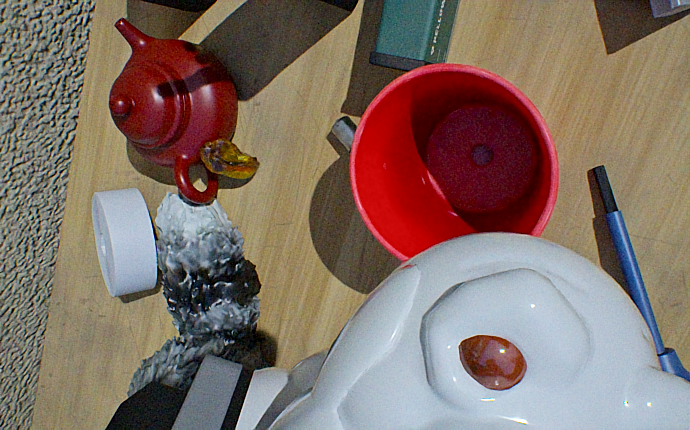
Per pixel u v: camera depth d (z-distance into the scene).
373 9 0.393
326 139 0.423
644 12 0.334
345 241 0.431
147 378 0.424
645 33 0.336
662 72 0.336
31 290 0.591
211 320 0.437
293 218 0.444
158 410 0.071
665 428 0.061
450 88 0.324
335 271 0.439
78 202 0.525
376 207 0.325
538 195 0.313
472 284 0.061
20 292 0.579
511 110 0.359
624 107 0.347
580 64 0.351
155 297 0.510
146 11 0.462
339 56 0.408
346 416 0.066
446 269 0.069
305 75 0.420
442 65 0.287
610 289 0.068
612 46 0.343
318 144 0.426
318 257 0.442
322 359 0.099
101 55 0.487
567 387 0.060
